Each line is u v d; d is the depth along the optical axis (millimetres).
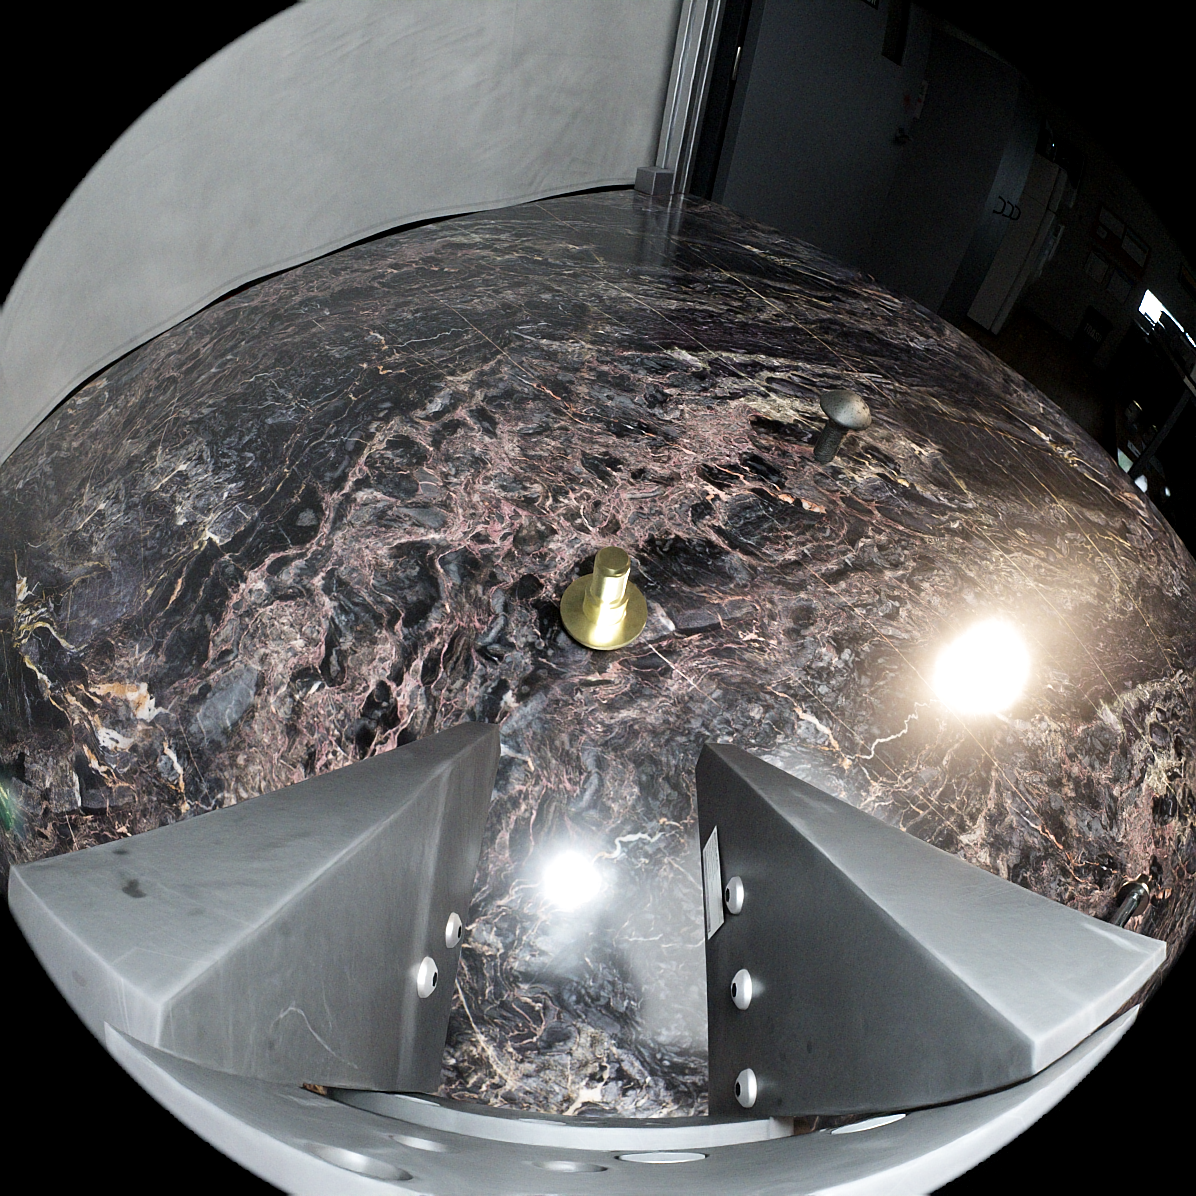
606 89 459
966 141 1203
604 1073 124
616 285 392
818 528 260
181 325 337
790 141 1031
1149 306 2188
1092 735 207
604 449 273
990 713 210
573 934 150
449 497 244
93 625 181
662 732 193
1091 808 183
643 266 423
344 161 351
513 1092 117
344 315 339
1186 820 173
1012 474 323
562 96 430
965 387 389
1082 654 237
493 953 144
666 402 303
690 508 256
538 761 182
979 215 1417
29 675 157
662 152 563
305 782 52
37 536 202
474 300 358
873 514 272
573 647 208
